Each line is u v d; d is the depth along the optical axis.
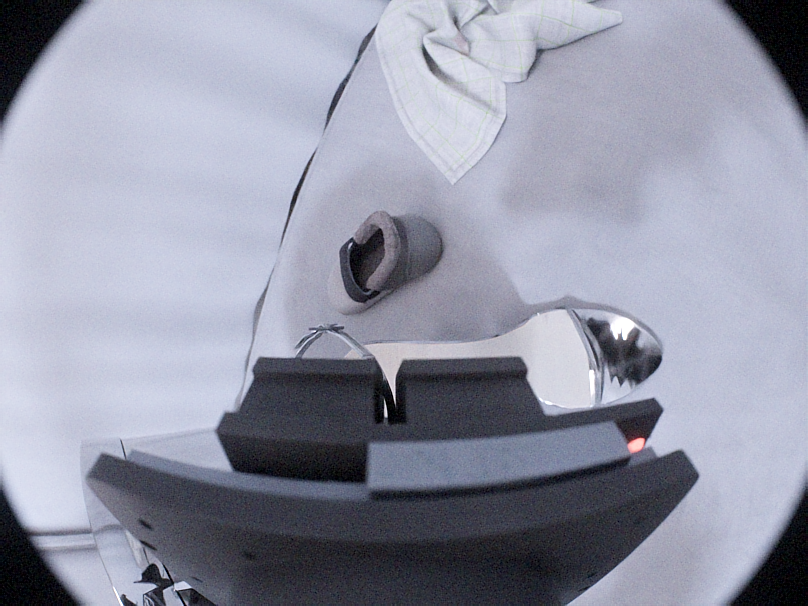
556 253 0.248
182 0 0.202
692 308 0.178
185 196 0.363
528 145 0.259
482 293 0.291
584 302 0.234
